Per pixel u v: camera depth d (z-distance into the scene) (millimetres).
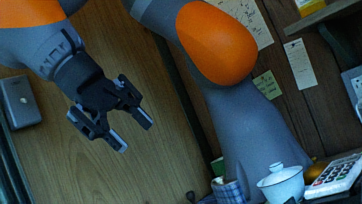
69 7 755
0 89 798
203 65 873
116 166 981
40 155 842
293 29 783
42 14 589
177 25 869
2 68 838
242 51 835
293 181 660
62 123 910
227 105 930
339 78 927
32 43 585
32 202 761
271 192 672
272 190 669
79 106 595
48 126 880
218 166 1120
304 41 967
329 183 556
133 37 1174
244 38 839
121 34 1142
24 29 580
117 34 1131
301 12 791
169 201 1065
